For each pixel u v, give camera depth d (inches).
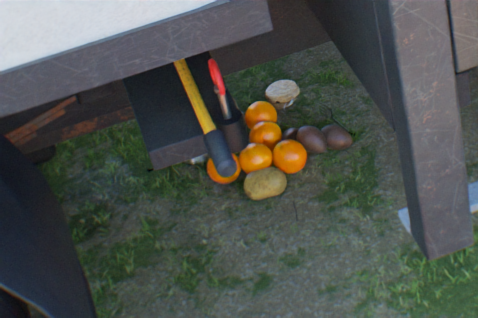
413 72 55.84
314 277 93.28
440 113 57.66
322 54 120.53
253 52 89.72
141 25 54.93
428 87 56.59
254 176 102.13
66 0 53.05
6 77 53.64
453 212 61.40
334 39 68.23
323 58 119.88
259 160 103.22
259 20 56.48
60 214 79.31
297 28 89.90
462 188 60.72
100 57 54.71
